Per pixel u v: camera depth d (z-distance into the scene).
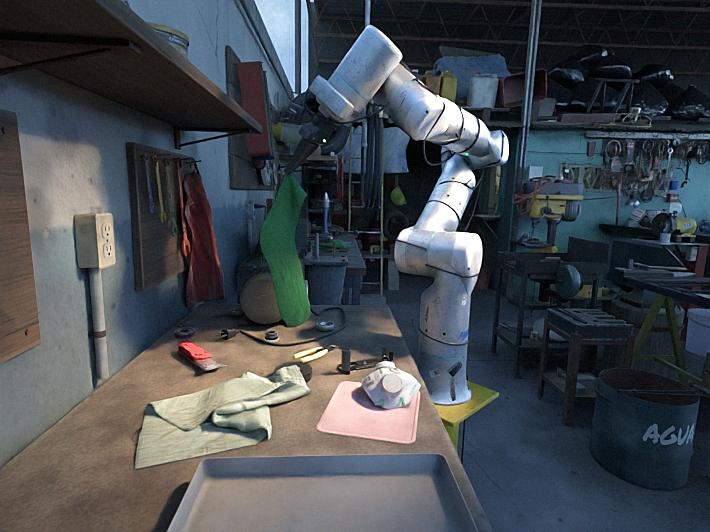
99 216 0.799
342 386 0.857
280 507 0.525
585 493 1.806
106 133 0.901
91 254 0.804
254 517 0.508
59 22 0.485
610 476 1.921
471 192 1.191
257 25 2.556
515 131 5.035
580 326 2.244
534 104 4.982
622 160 5.073
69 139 0.778
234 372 0.914
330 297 1.697
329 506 0.528
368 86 0.891
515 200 4.998
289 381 0.828
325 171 8.047
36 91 0.694
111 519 0.506
